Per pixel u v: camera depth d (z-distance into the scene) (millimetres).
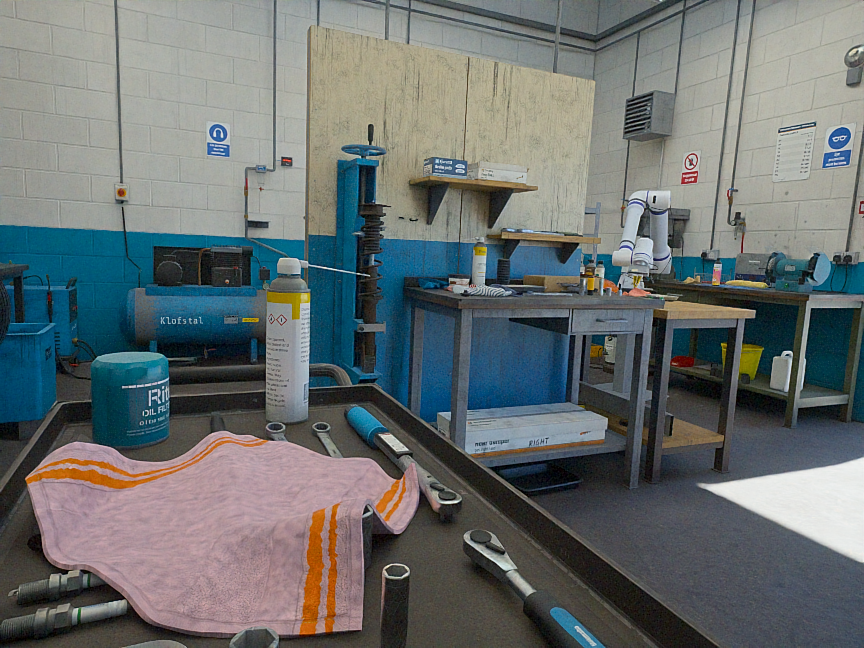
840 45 4229
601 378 5200
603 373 5431
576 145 3052
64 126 4731
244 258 5226
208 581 439
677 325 2743
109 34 4772
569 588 485
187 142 5097
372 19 5594
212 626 410
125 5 4790
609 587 461
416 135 2694
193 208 5185
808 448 3472
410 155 2695
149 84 4928
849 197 4175
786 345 4603
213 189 5230
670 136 5647
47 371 3178
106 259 4969
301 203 5554
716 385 5128
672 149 5625
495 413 2728
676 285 4692
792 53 4548
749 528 2385
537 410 2814
